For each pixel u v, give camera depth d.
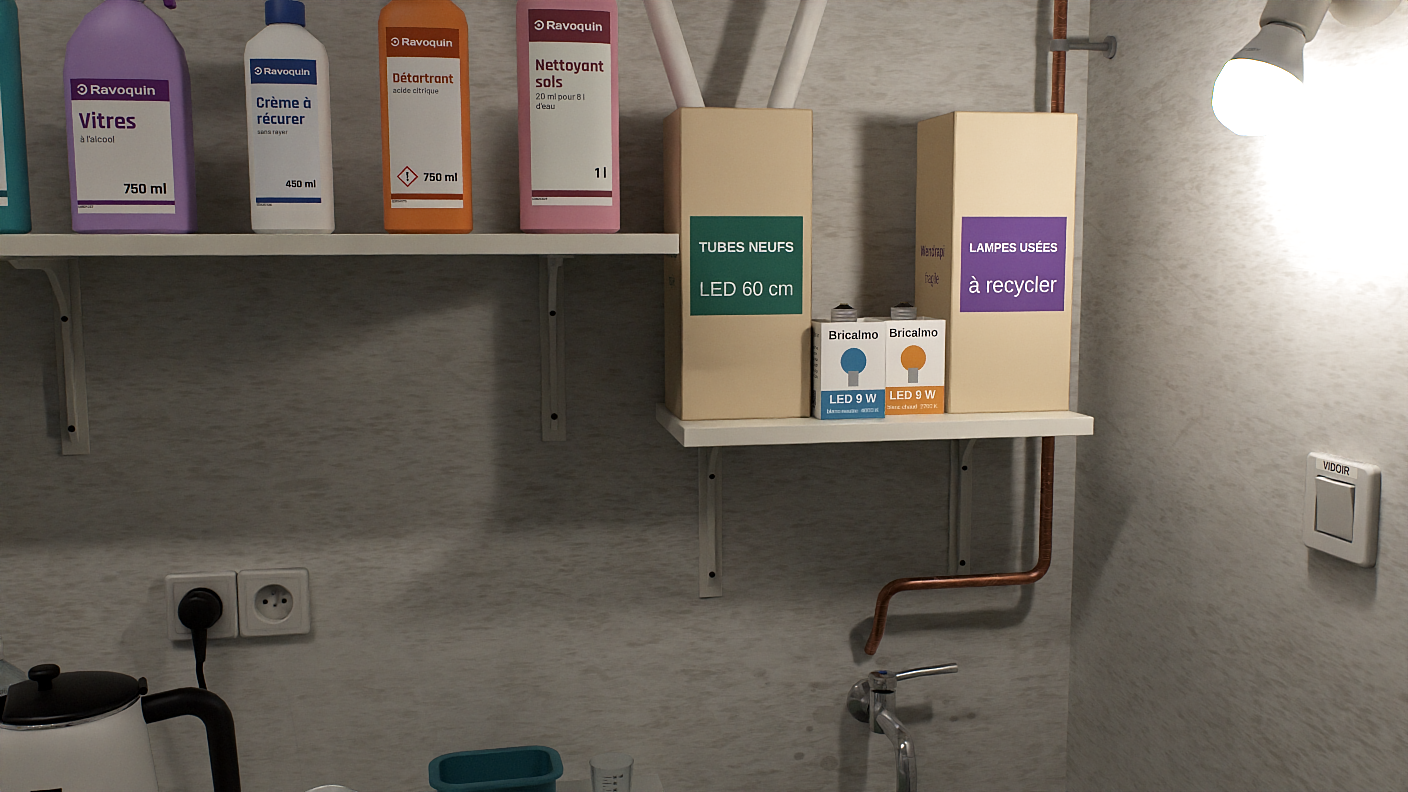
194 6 1.272
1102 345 1.419
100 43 1.119
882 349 1.260
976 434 1.252
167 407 1.311
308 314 1.324
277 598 1.351
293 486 1.342
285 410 1.331
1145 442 1.332
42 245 1.051
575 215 1.178
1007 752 1.518
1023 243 1.290
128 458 1.310
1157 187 1.297
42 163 1.265
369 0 1.299
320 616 1.362
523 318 1.362
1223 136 1.180
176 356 1.307
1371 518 0.985
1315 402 1.058
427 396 1.355
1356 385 1.008
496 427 1.371
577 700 1.421
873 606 1.468
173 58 1.135
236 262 1.306
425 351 1.349
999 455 1.473
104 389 1.299
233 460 1.328
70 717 1.031
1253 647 1.152
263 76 1.127
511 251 1.116
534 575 1.396
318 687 1.370
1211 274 1.204
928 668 1.431
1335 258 1.029
